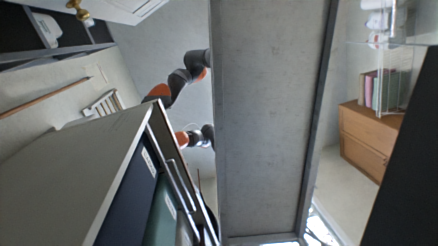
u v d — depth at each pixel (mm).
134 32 2151
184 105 2487
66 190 384
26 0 538
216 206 2432
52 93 957
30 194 415
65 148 611
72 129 795
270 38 666
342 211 1922
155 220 611
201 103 2483
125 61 2264
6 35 690
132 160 568
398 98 1740
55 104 1028
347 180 2202
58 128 998
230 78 714
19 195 426
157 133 840
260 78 717
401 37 1553
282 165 867
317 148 793
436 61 125
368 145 1976
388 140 1729
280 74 714
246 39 665
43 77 1004
